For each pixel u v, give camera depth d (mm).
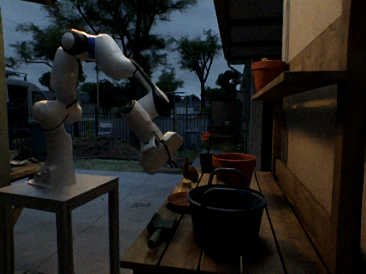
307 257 652
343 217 549
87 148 7341
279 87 677
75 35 1048
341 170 543
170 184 4360
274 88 708
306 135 1108
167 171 5161
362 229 610
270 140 4920
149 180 4606
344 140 537
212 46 13392
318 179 936
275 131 1492
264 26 2687
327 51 680
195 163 6085
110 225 1368
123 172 5195
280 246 707
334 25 634
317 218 732
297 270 599
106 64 1061
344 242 552
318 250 728
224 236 641
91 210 3232
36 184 1199
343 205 547
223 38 3002
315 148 980
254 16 2402
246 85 5136
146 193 3891
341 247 554
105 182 1272
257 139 4319
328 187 834
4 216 1153
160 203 3476
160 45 10028
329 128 838
